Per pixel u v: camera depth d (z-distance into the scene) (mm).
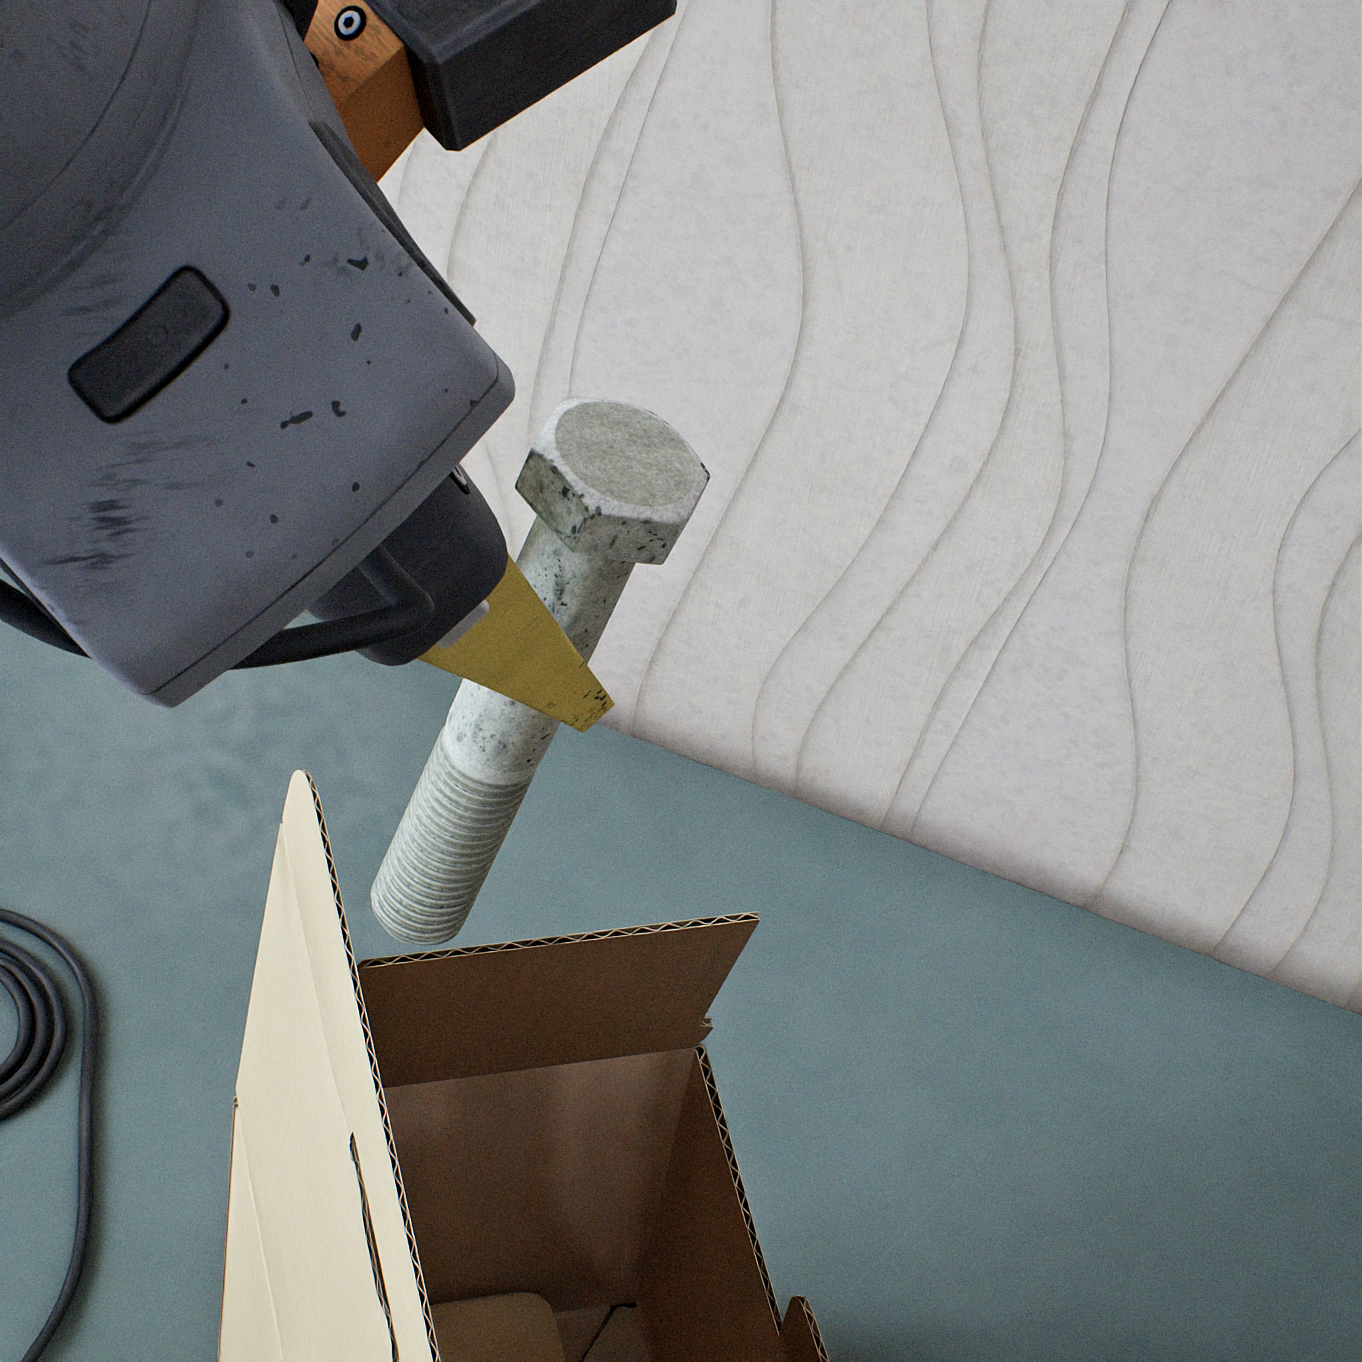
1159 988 1197
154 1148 1113
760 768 1257
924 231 1054
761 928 1192
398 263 460
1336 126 975
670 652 1230
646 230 1094
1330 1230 1148
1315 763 1155
